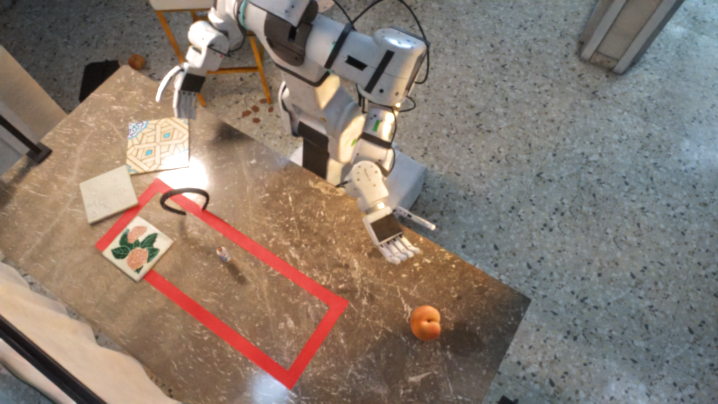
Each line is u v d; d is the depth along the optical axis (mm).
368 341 1258
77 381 664
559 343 2006
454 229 2237
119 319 1286
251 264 1353
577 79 2629
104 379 952
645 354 1985
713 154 2413
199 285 1326
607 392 1921
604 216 2264
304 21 961
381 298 1308
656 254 2178
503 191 2325
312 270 1344
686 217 2259
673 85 2609
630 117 2515
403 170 1946
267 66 2678
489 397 1915
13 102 1983
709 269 2146
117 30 2805
